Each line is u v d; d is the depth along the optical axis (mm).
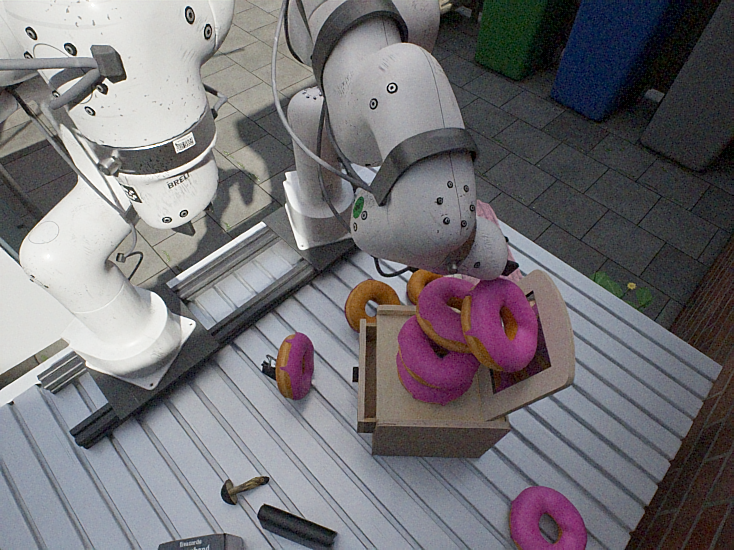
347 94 352
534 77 2831
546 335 463
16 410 681
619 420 690
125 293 567
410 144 311
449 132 321
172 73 223
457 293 510
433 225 326
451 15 3308
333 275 847
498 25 2616
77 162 500
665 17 2040
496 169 2299
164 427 661
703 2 2274
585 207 2154
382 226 359
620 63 2247
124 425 661
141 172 253
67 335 624
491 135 2466
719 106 2047
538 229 2061
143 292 669
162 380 667
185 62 230
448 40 3083
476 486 624
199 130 257
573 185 2244
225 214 2067
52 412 673
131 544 578
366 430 568
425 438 556
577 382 720
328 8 353
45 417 665
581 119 2578
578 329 778
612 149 2422
